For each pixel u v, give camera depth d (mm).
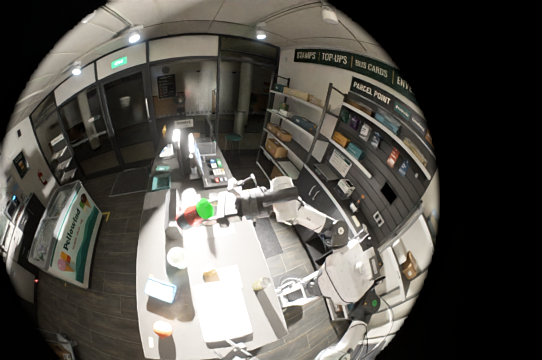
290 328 941
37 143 1041
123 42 737
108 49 717
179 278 619
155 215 876
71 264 843
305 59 1016
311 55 873
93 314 810
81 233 1186
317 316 965
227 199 425
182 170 1107
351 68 471
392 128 330
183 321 467
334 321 782
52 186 1902
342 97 848
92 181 2504
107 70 1105
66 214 947
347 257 357
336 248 439
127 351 625
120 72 1249
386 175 581
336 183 1249
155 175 1130
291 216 328
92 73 980
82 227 1231
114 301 1045
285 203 339
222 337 407
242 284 610
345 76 636
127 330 834
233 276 635
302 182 1560
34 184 1148
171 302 501
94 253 1392
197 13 496
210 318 481
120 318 916
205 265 677
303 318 996
